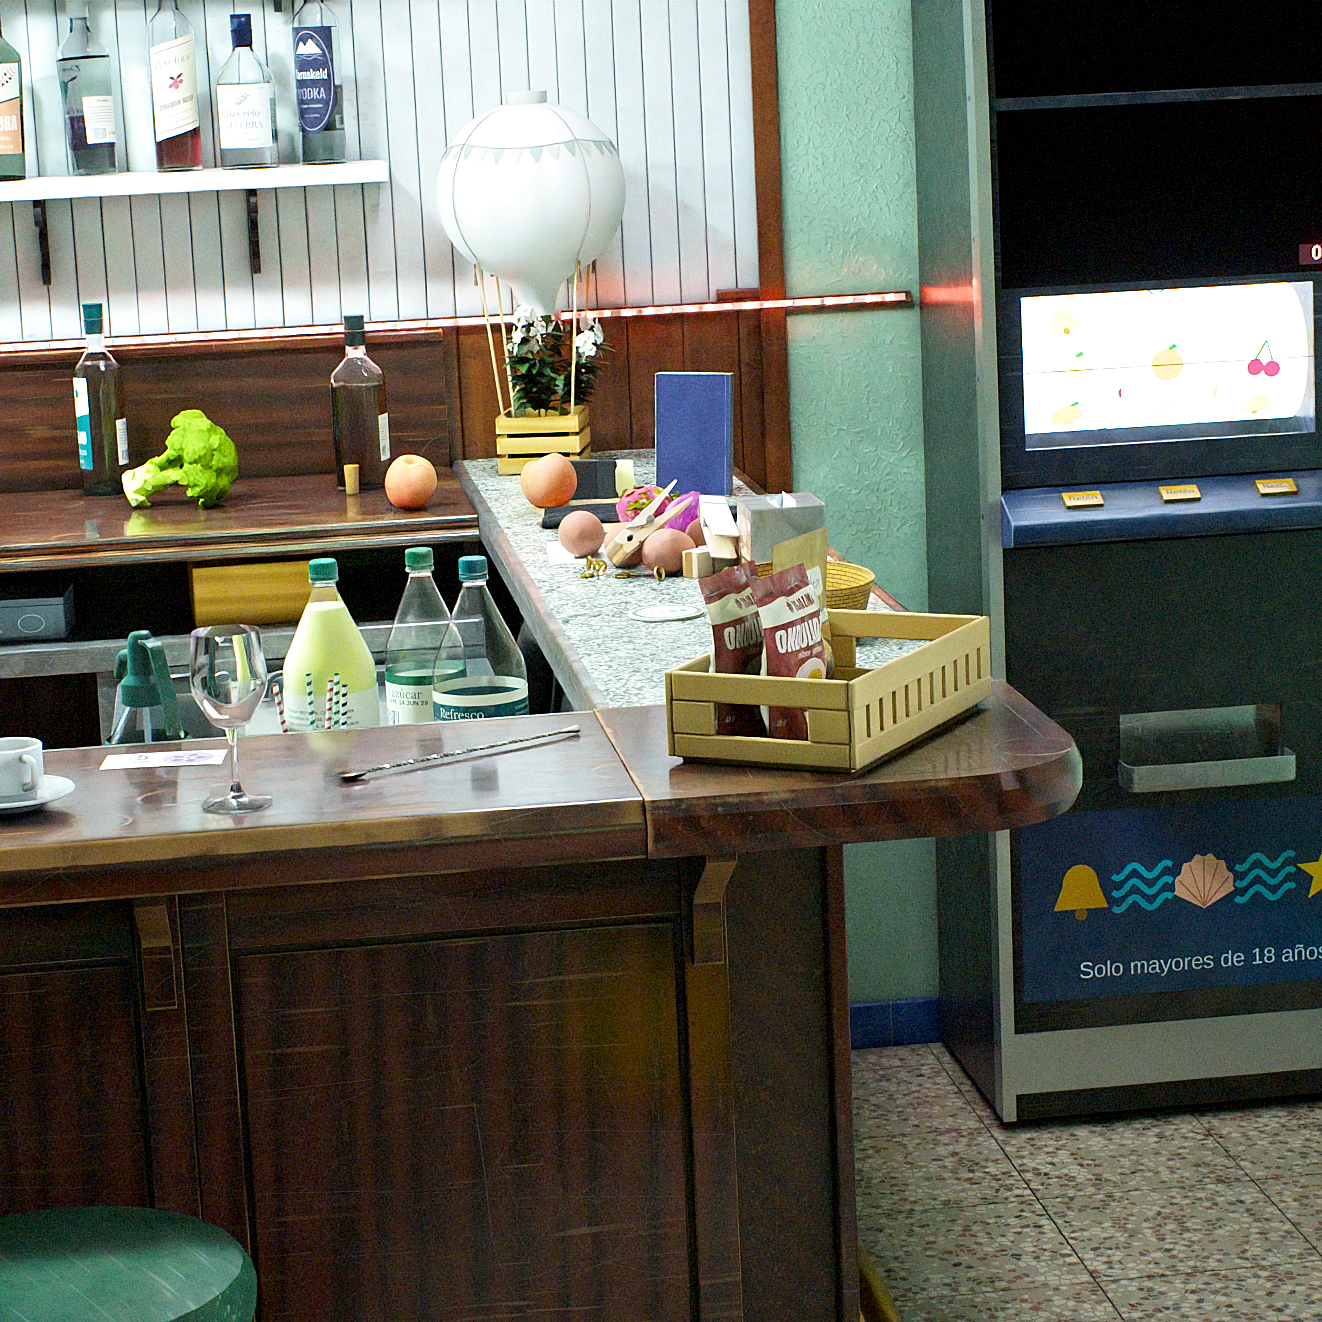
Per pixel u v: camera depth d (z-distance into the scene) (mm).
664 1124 3304
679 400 4842
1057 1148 5128
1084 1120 5249
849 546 5493
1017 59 4919
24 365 5235
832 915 3276
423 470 4865
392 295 5313
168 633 4849
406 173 5279
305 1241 3277
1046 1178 5001
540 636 3965
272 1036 3232
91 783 3195
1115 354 5233
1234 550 5076
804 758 3101
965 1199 4930
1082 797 5118
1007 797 3070
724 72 5317
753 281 5387
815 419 5444
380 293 5309
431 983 3244
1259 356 5048
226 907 3196
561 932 3253
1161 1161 5052
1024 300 5066
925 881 5621
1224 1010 5217
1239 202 4994
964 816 3062
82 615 5030
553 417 5148
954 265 5124
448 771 3176
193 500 5094
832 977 3288
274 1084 3242
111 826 3019
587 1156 3300
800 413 5439
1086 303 5057
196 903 3187
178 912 3188
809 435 5448
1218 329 5043
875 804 3048
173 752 3311
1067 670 5076
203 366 5273
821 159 5365
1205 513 4983
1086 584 5055
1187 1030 5217
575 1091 3285
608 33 5280
